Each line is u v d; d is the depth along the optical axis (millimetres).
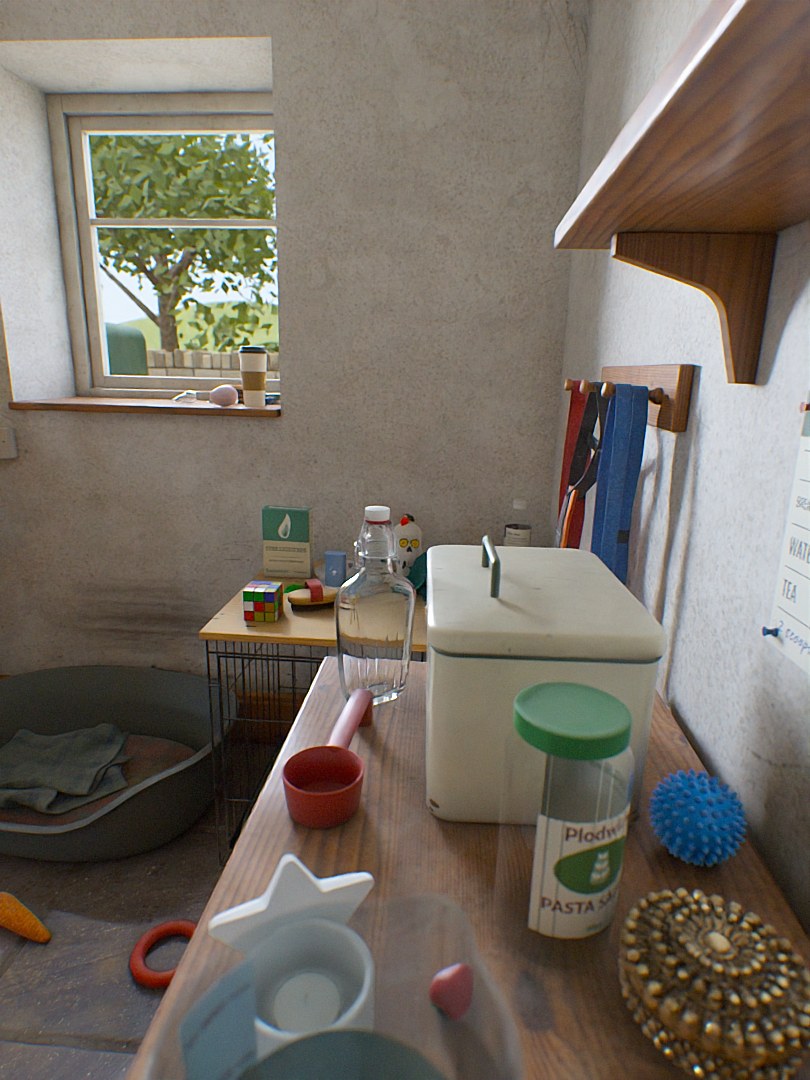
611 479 820
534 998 386
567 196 1627
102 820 1503
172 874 1543
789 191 442
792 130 334
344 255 1706
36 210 1948
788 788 513
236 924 369
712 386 702
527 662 494
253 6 1580
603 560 846
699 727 697
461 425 1792
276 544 1722
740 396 631
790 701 516
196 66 1761
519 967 406
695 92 292
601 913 395
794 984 348
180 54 1695
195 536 1942
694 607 726
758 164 388
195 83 1867
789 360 541
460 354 1745
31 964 1303
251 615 1437
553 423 1770
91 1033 1172
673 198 466
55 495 1947
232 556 1948
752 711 579
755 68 268
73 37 1631
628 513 856
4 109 1796
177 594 1995
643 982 350
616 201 477
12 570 2023
